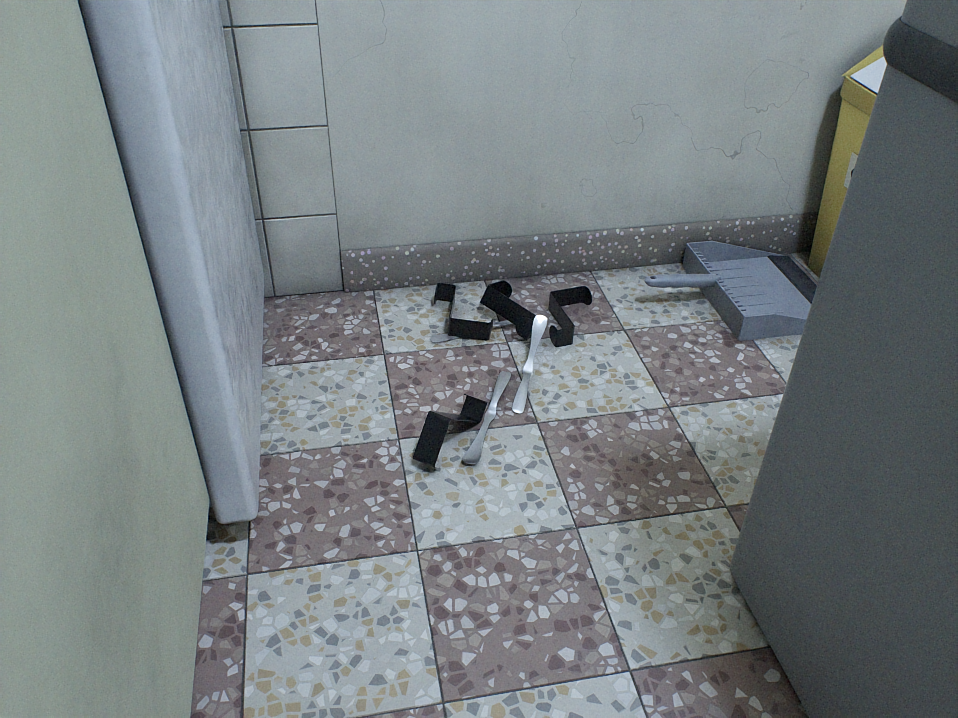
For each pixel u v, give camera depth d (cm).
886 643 68.0
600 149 138.1
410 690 84.8
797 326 135.5
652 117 136.4
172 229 72.5
